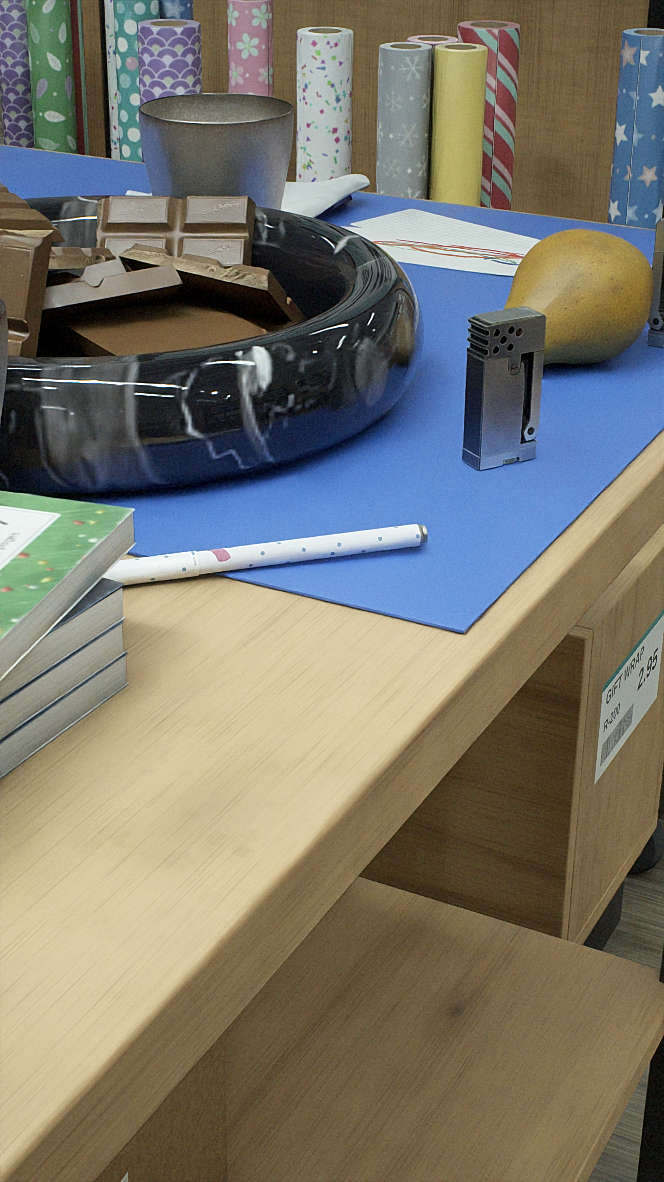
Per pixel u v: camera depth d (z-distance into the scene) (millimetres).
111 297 756
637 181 1343
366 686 564
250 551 632
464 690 572
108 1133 414
